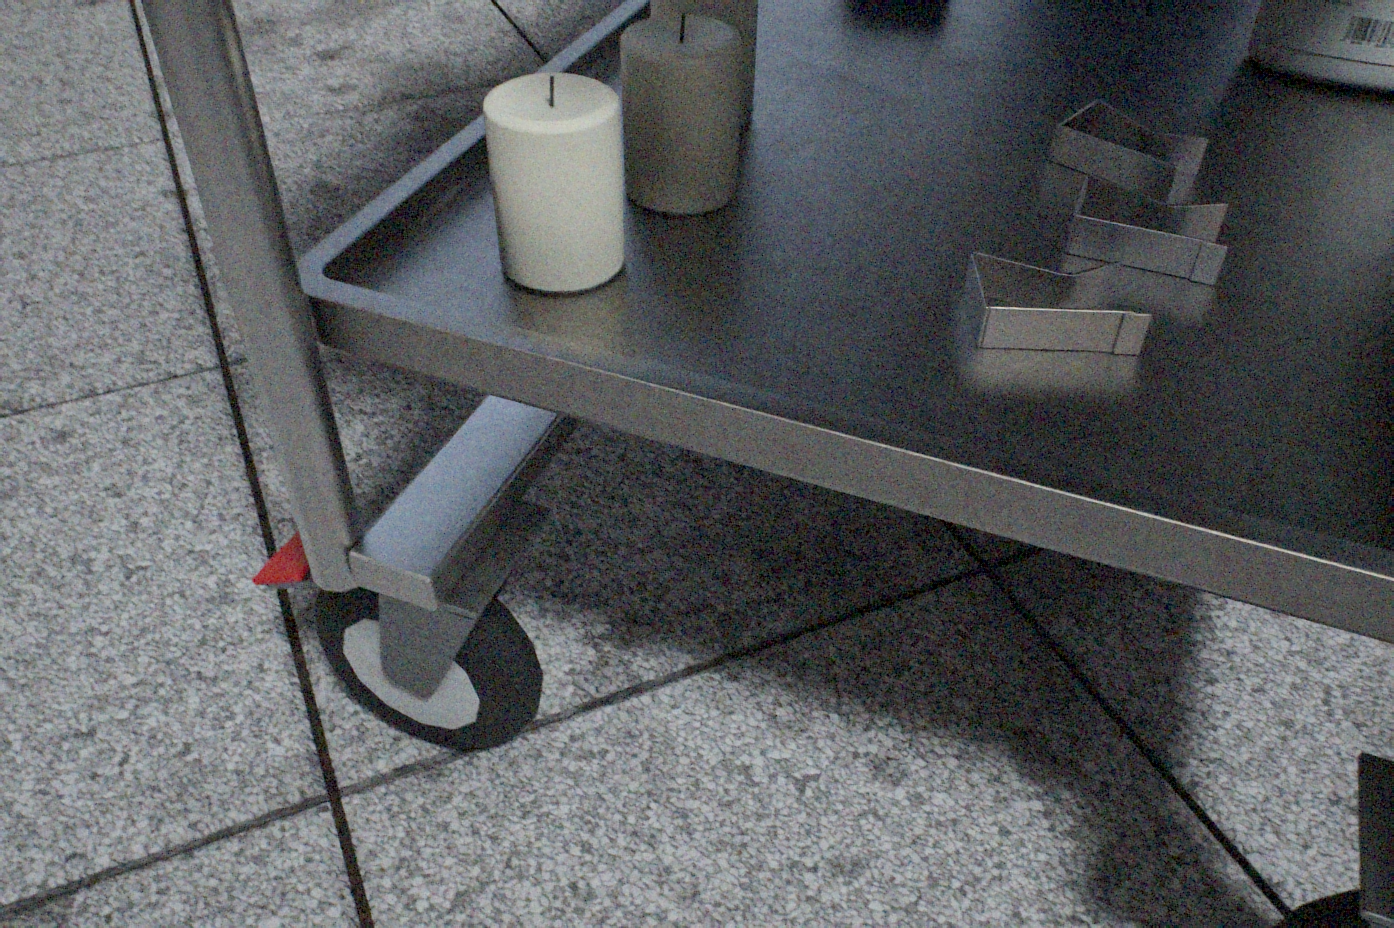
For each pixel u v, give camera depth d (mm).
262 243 389
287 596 710
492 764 610
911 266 476
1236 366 428
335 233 457
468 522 497
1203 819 604
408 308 419
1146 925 551
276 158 1107
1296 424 404
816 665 663
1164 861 576
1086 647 677
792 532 743
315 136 1143
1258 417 406
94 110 1178
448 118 1178
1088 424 402
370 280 461
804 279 467
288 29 1342
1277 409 410
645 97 472
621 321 443
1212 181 535
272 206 386
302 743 618
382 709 607
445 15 1382
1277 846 583
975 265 444
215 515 746
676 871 567
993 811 595
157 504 753
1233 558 344
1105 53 644
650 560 723
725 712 638
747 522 749
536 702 573
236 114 360
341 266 450
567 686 649
